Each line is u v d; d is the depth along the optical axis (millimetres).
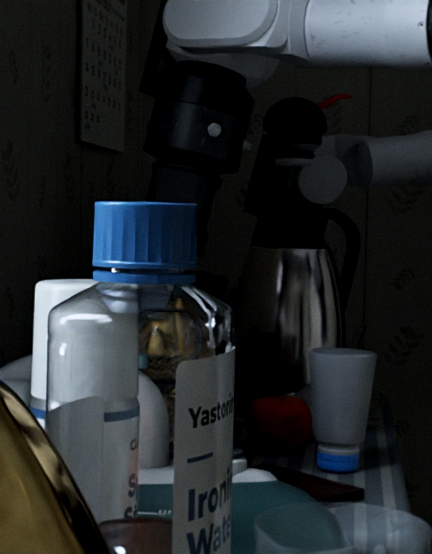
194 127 981
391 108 1960
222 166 1012
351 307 1978
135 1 1965
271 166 1428
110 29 1727
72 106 1550
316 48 963
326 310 1313
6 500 96
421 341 1966
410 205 1961
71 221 1562
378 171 1450
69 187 1545
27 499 97
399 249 1965
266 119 1342
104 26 1686
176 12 992
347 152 1494
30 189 1360
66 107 1518
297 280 1305
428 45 917
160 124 994
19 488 97
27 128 1340
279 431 1077
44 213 1424
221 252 2002
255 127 1988
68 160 1536
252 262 1335
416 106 1954
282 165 1363
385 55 937
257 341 1309
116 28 1769
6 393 108
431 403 1967
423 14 908
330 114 1972
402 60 935
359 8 940
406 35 918
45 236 1432
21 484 98
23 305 1344
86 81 1583
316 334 1304
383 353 1974
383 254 1969
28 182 1351
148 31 2005
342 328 1337
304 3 962
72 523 99
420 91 1953
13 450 100
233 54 994
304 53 967
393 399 1974
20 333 1335
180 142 981
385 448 1147
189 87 987
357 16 939
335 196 1412
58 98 1476
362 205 1970
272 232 1333
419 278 1963
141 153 2013
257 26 951
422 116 1954
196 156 992
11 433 102
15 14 1281
